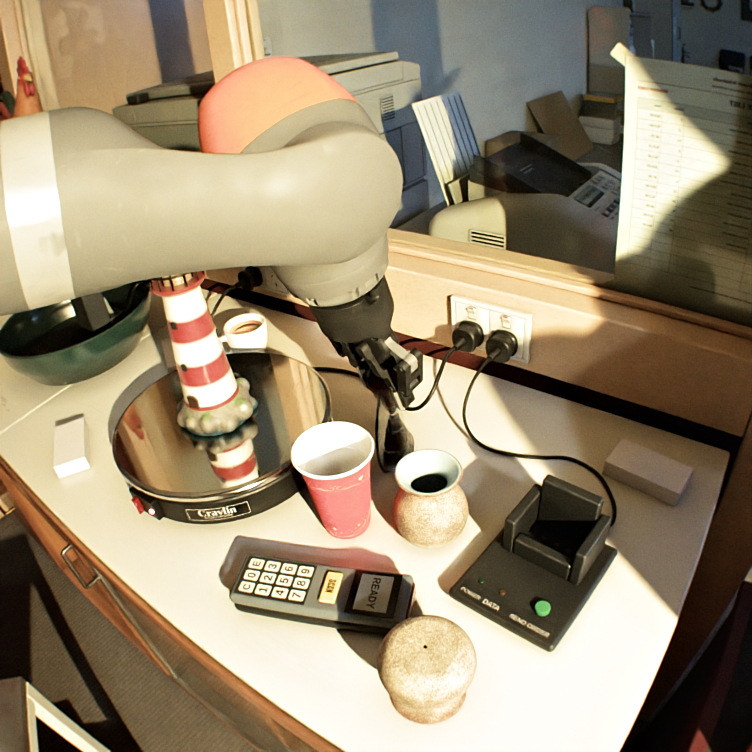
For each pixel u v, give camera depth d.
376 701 0.449
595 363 0.709
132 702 1.193
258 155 0.337
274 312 1.028
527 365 0.777
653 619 0.477
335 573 0.529
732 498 0.671
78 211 0.311
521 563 0.537
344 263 0.458
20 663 1.263
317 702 0.452
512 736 0.408
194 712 1.177
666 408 0.676
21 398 0.882
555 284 0.736
